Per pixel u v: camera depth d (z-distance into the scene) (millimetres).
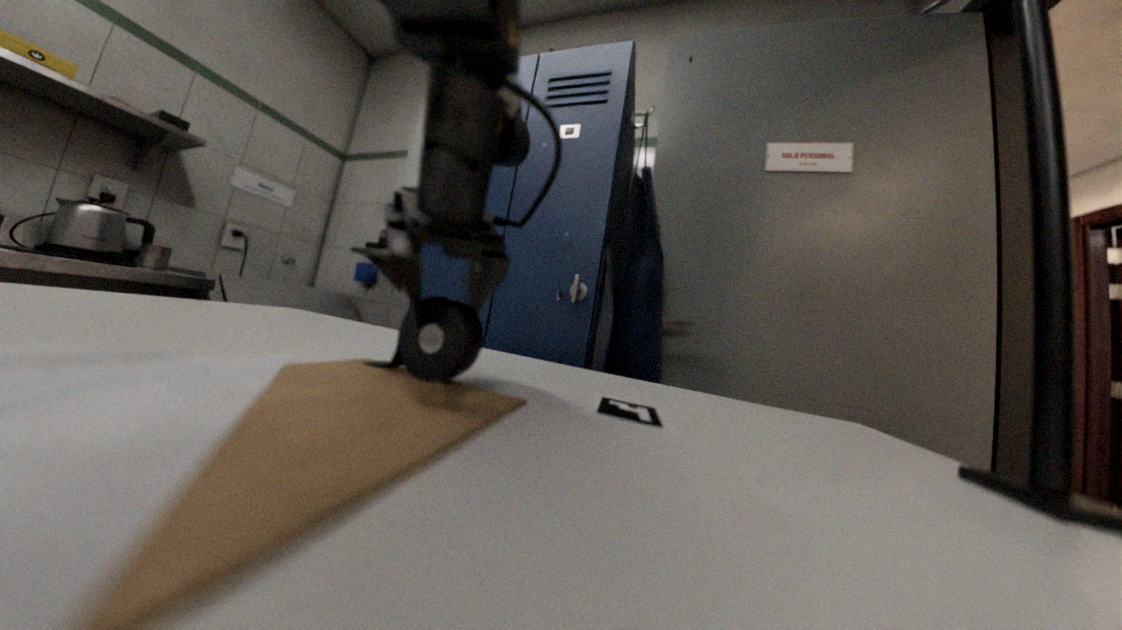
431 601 60
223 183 1099
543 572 73
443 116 167
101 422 92
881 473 185
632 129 883
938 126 642
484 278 234
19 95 650
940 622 71
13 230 658
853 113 698
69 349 159
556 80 699
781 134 740
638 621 63
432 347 242
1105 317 1352
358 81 1553
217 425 107
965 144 623
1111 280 1367
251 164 1174
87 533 54
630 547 87
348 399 160
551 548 81
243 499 74
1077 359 1403
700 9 1067
